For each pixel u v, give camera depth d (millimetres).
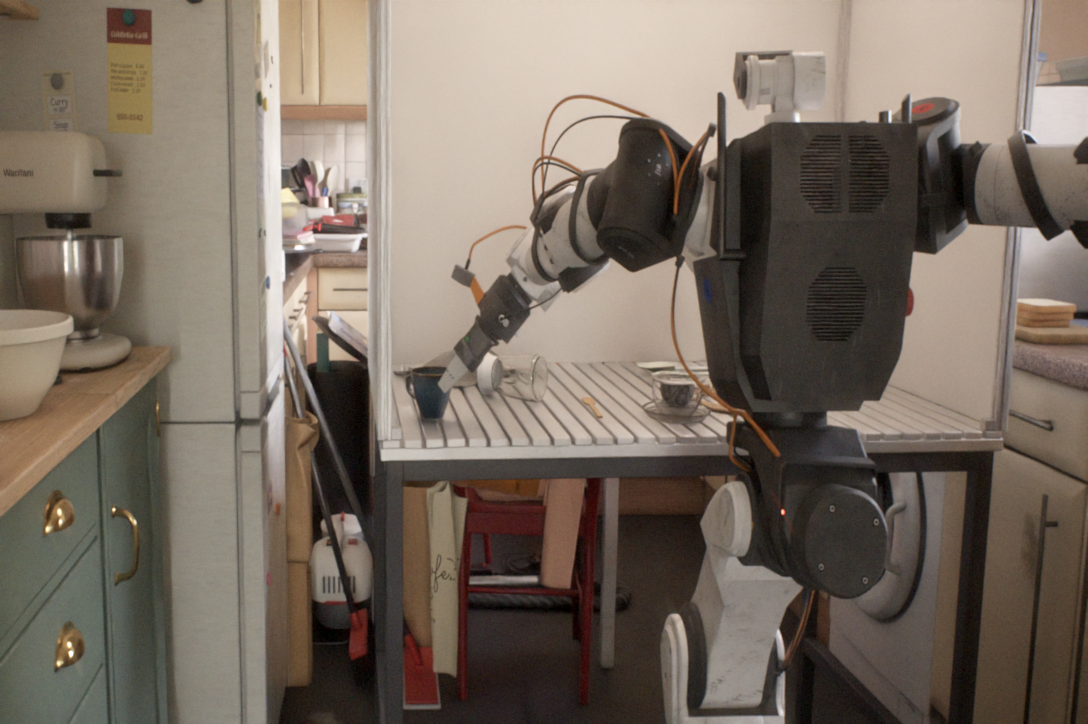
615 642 3358
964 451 2003
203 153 2302
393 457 1929
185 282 2339
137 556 1862
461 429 2056
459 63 2565
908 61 2332
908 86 2332
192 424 2386
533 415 2155
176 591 2436
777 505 1390
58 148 1914
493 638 3384
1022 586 2209
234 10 2262
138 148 2297
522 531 2967
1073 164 1326
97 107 2283
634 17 2578
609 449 1954
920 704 2654
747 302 1417
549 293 2005
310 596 3102
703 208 1472
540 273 1822
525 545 4211
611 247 1493
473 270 2637
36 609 1453
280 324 2838
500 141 2598
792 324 1364
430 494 2936
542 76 2583
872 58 2490
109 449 1830
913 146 1335
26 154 1917
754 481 1499
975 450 2003
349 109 4524
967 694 2082
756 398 1444
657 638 3387
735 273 1446
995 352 1996
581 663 2960
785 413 1473
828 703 2980
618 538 4292
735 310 1448
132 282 2337
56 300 1920
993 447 2004
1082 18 2899
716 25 2594
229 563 2430
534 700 2993
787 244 1339
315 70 4492
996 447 2005
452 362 2030
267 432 2524
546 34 2570
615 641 3365
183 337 2356
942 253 2205
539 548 4179
